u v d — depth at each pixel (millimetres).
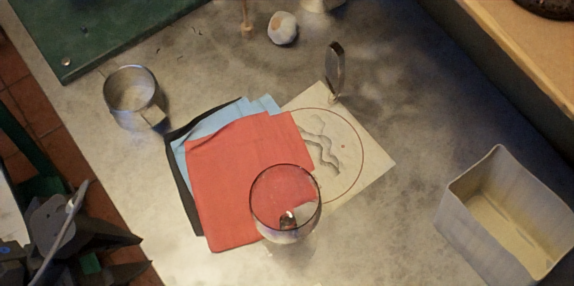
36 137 2061
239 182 1071
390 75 1162
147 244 1062
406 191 1082
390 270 1034
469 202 1071
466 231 971
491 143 1108
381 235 1055
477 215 1062
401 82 1157
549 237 997
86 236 677
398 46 1184
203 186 1064
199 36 1205
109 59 1132
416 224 1060
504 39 588
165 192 1094
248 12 1221
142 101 1153
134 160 1117
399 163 1100
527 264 1029
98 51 1174
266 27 1207
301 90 1157
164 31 1211
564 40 584
